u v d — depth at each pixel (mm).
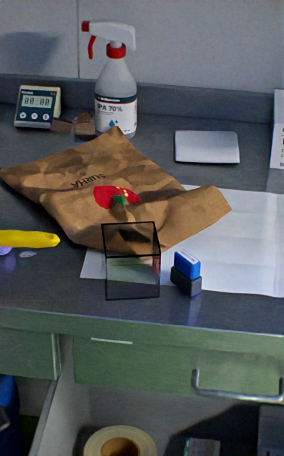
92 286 1235
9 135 1579
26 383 2193
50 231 1340
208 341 1180
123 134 1550
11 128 1600
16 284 1235
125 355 1254
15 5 1598
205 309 1199
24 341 1265
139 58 1630
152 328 1180
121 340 1201
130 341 1200
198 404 1880
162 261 1282
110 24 1458
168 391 1286
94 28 1465
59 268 1266
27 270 1261
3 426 1644
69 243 1316
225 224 1362
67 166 1483
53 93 1603
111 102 1525
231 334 1167
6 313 1201
